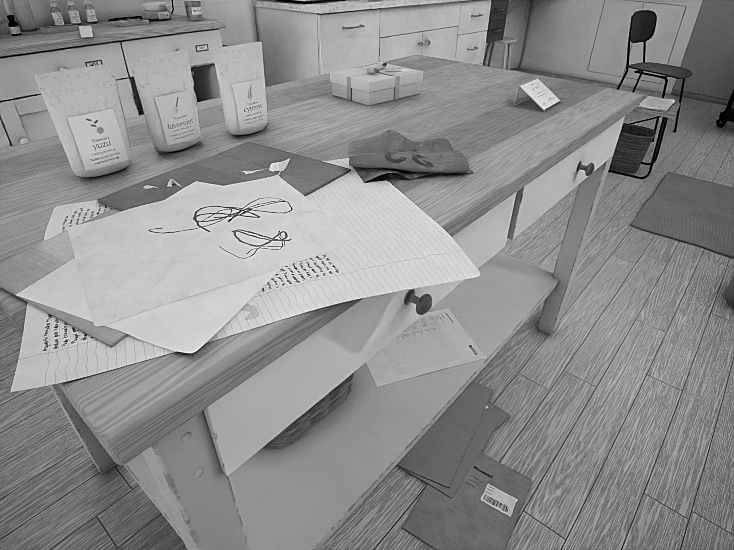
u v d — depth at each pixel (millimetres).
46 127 1667
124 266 480
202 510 456
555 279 1463
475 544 1004
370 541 1011
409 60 1450
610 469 1160
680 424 1274
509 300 1371
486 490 1108
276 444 940
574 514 1064
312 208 594
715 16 3996
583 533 1028
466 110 993
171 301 433
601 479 1138
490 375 1421
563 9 4784
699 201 2461
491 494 1100
